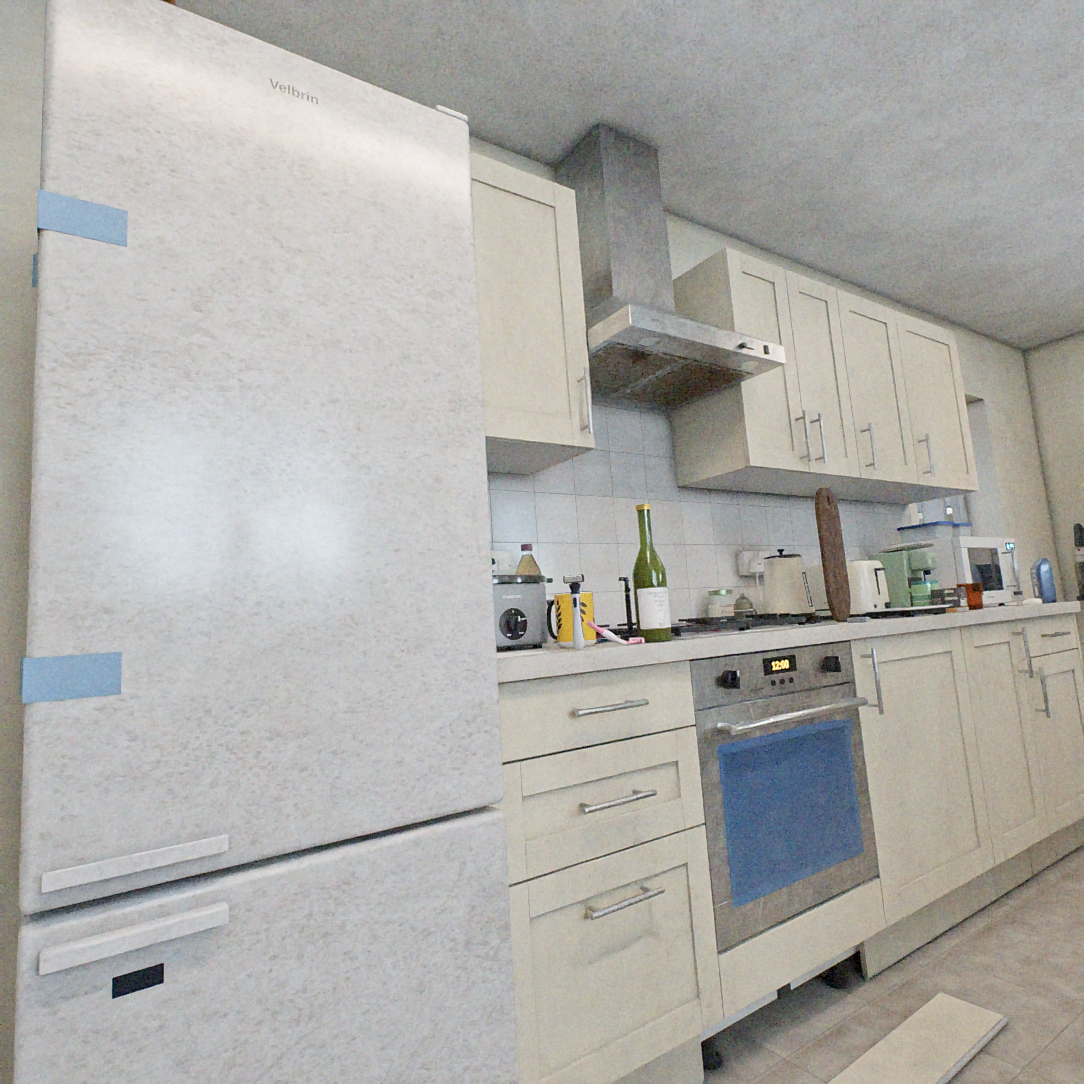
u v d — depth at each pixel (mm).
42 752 739
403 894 936
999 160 2363
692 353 1846
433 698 999
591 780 1274
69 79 842
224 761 835
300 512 928
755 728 1459
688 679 1451
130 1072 744
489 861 1013
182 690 821
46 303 797
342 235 1017
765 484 2409
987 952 1845
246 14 1619
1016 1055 1428
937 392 2855
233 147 944
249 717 858
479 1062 963
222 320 905
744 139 2169
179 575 835
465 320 1119
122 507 811
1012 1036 1490
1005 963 1784
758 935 1463
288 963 845
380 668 960
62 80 837
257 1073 810
